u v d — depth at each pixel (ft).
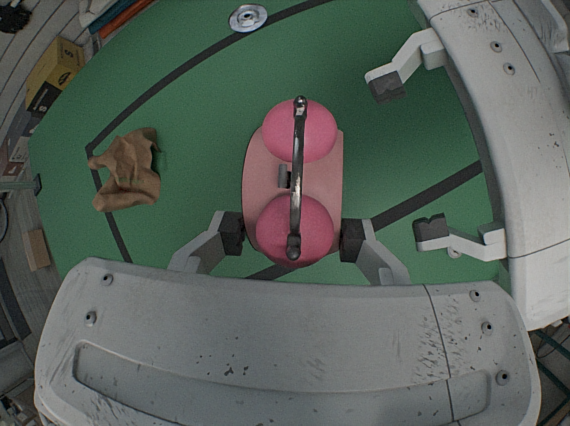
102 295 0.243
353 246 0.378
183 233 1.623
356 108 1.406
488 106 0.241
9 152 2.137
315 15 1.358
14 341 6.147
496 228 0.284
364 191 1.452
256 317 0.241
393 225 1.450
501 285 0.316
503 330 0.201
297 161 0.255
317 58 1.398
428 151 1.374
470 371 0.177
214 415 0.169
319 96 1.425
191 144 1.554
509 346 0.181
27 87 1.776
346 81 1.393
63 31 1.711
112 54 1.571
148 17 1.497
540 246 0.217
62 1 1.281
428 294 0.255
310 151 0.328
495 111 0.235
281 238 0.323
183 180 1.586
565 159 0.178
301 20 1.375
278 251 0.333
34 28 1.263
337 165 0.377
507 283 0.274
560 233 0.195
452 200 1.382
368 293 0.263
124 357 0.196
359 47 1.353
